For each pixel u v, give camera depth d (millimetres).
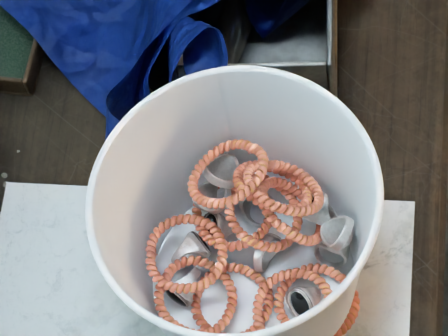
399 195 937
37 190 969
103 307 921
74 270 936
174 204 919
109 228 829
